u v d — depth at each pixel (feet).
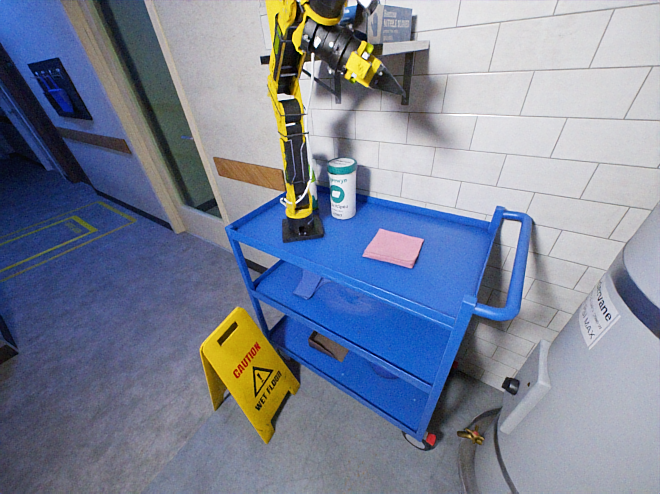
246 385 3.472
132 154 7.527
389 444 3.699
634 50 1.764
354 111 3.092
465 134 2.577
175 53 4.327
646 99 1.844
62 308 6.387
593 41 1.841
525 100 2.201
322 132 3.495
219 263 7.346
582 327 1.742
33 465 3.823
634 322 1.365
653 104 1.838
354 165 2.899
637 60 1.779
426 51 2.405
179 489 3.480
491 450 2.873
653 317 1.271
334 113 3.251
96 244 8.679
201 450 3.813
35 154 15.573
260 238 3.065
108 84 6.334
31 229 9.921
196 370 4.820
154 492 3.475
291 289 3.780
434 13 2.236
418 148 2.901
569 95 2.043
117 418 4.255
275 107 2.218
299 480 3.460
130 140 7.026
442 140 2.722
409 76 2.572
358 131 3.197
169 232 8.945
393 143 3.030
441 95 2.519
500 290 3.244
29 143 15.193
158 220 9.270
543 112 2.178
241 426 4.024
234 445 3.832
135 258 7.857
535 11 1.918
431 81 2.505
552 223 2.558
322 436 3.838
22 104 11.679
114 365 5.031
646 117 1.886
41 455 3.917
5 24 7.770
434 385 2.415
